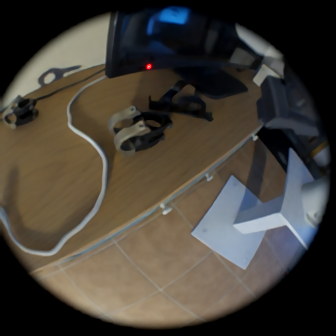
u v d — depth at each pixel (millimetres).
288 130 1040
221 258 653
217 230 714
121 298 476
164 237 669
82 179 207
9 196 160
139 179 225
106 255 577
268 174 985
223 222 740
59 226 169
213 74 434
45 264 133
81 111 265
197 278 586
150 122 279
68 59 281
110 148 239
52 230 163
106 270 540
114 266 559
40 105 256
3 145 193
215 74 438
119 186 214
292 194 345
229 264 639
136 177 226
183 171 245
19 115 197
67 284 445
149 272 574
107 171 216
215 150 279
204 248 671
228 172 909
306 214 311
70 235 163
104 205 198
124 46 179
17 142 206
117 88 314
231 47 297
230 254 658
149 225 685
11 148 197
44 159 206
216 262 639
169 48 229
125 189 214
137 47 194
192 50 260
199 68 401
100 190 206
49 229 162
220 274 606
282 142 1253
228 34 237
